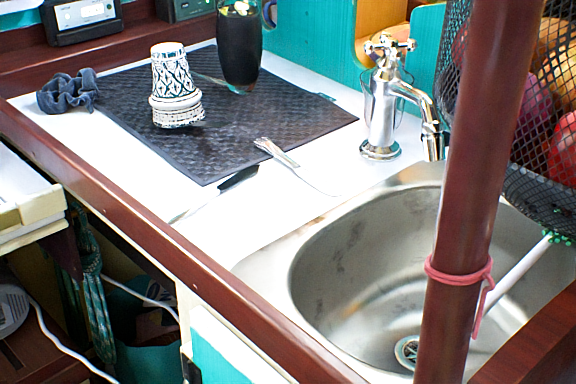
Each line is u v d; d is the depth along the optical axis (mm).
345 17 1100
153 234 777
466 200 417
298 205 869
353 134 1023
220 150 974
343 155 972
